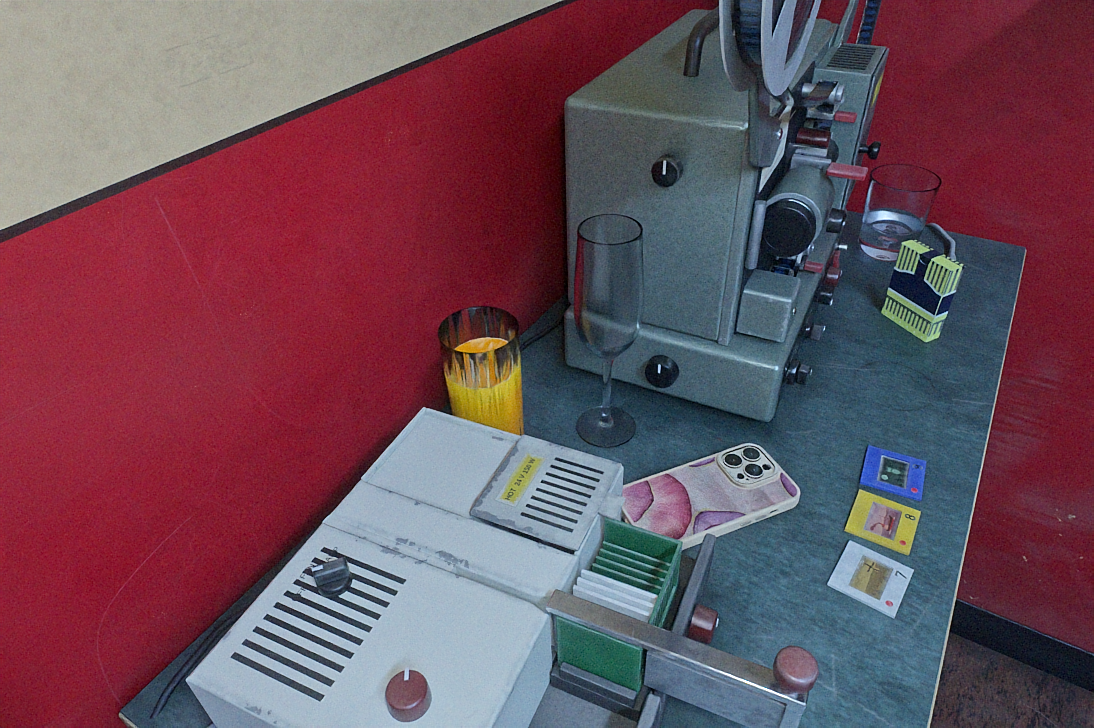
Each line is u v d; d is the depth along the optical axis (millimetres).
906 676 503
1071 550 1220
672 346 681
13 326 373
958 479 643
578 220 661
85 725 487
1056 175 939
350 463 645
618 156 605
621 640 420
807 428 700
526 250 797
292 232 510
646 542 486
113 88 379
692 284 644
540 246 821
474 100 639
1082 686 1357
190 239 444
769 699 399
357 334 601
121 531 465
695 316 662
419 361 688
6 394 380
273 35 450
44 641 442
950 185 1012
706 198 591
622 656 427
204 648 526
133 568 481
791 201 600
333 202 534
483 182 689
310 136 498
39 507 414
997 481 1223
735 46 362
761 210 584
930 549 586
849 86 687
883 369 766
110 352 422
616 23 815
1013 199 980
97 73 371
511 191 735
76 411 415
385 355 641
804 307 715
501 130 688
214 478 517
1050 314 1035
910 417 707
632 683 440
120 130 389
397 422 687
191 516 510
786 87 409
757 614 545
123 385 435
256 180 472
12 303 369
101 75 373
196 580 532
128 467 455
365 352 617
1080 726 1305
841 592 557
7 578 410
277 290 514
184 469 492
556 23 713
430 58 576
